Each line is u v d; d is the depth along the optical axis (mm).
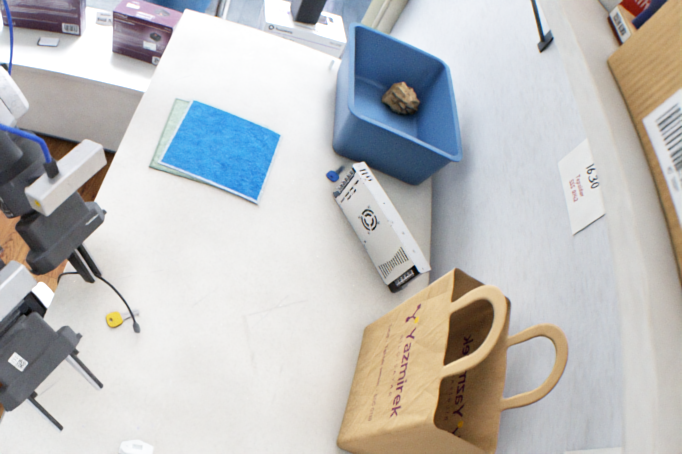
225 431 617
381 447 531
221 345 645
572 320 360
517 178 488
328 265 677
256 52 794
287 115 751
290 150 730
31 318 492
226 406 625
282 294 664
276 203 703
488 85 577
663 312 127
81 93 1462
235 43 800
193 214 695
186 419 621
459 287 468
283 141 735
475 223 584
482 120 591
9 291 385
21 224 530
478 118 604
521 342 399
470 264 581
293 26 1062
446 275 455
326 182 715
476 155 602
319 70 787
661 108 133
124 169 716
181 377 634
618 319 297
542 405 383
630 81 153
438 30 788
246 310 658
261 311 657
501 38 536
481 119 595
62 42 1415
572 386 345
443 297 451
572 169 377
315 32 1059
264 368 637
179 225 690
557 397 363
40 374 498
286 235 688
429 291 486
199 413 623
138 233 687
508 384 447
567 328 366
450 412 497
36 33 1430
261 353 643
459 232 627
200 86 765
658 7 141
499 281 504
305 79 778
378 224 631
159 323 653
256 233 688
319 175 719
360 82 779
